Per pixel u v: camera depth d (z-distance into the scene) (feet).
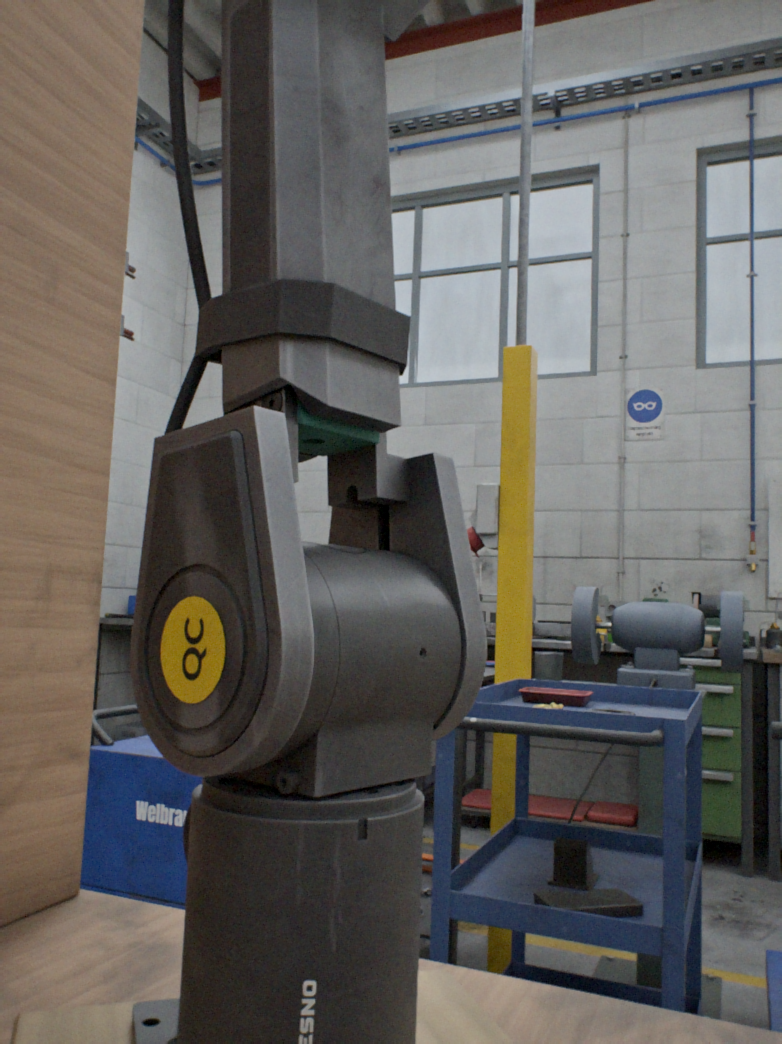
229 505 0.681
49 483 1.358
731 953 8.714
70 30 1.403
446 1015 0.941
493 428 15.736
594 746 14.451
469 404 15.965
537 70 16.174
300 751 0.702
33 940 1.229
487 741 15.162
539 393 15.478
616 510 14.750
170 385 18.199
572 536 14.976
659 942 4.660
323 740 0.696
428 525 0.853
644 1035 1.021
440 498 0.846
